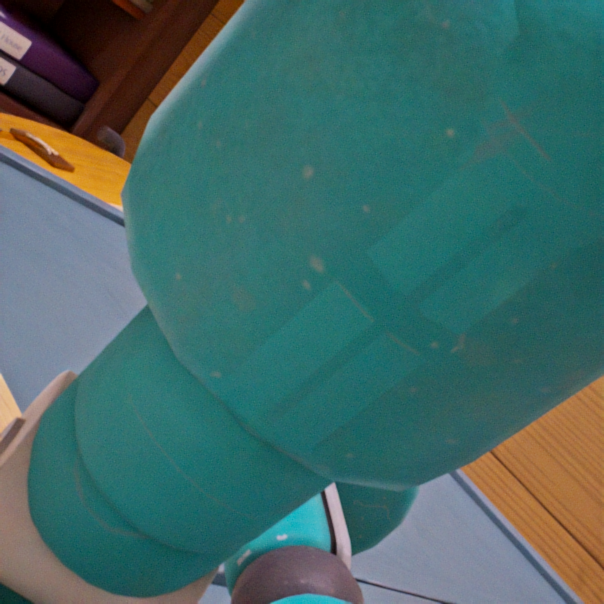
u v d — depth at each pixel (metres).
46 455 0.053
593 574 1.072
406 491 0.118
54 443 0.053
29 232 0.759
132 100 1.814
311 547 0.100
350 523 0.119
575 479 1.118
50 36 1.843
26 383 0.538
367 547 0.122
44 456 0.053
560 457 1.137
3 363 0.539
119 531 0.051
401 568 0.696
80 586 0.056
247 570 0.099
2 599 0.055
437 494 0.933
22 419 0.060
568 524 1.106
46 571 0.055
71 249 0.796
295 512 0.103
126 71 1.763
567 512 1.111
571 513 1.108
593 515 1.093
